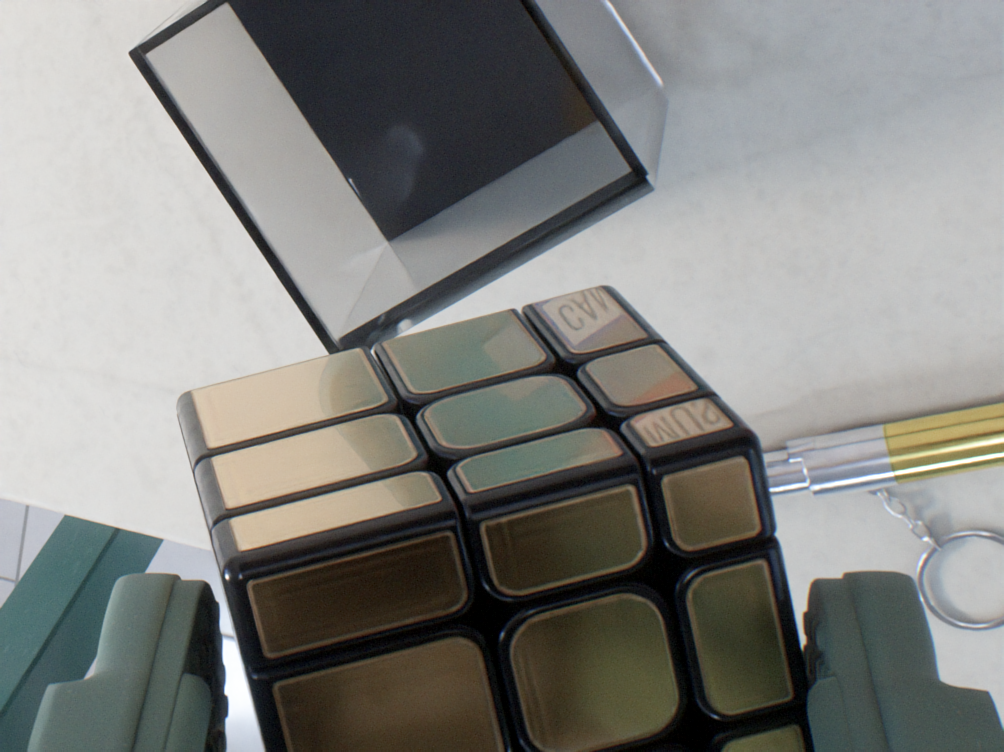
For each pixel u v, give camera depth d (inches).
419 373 11.07
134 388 23.44
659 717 9.77
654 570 9.92
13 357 23.72
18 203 23.28
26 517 61.95
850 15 20.70
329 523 9.67
